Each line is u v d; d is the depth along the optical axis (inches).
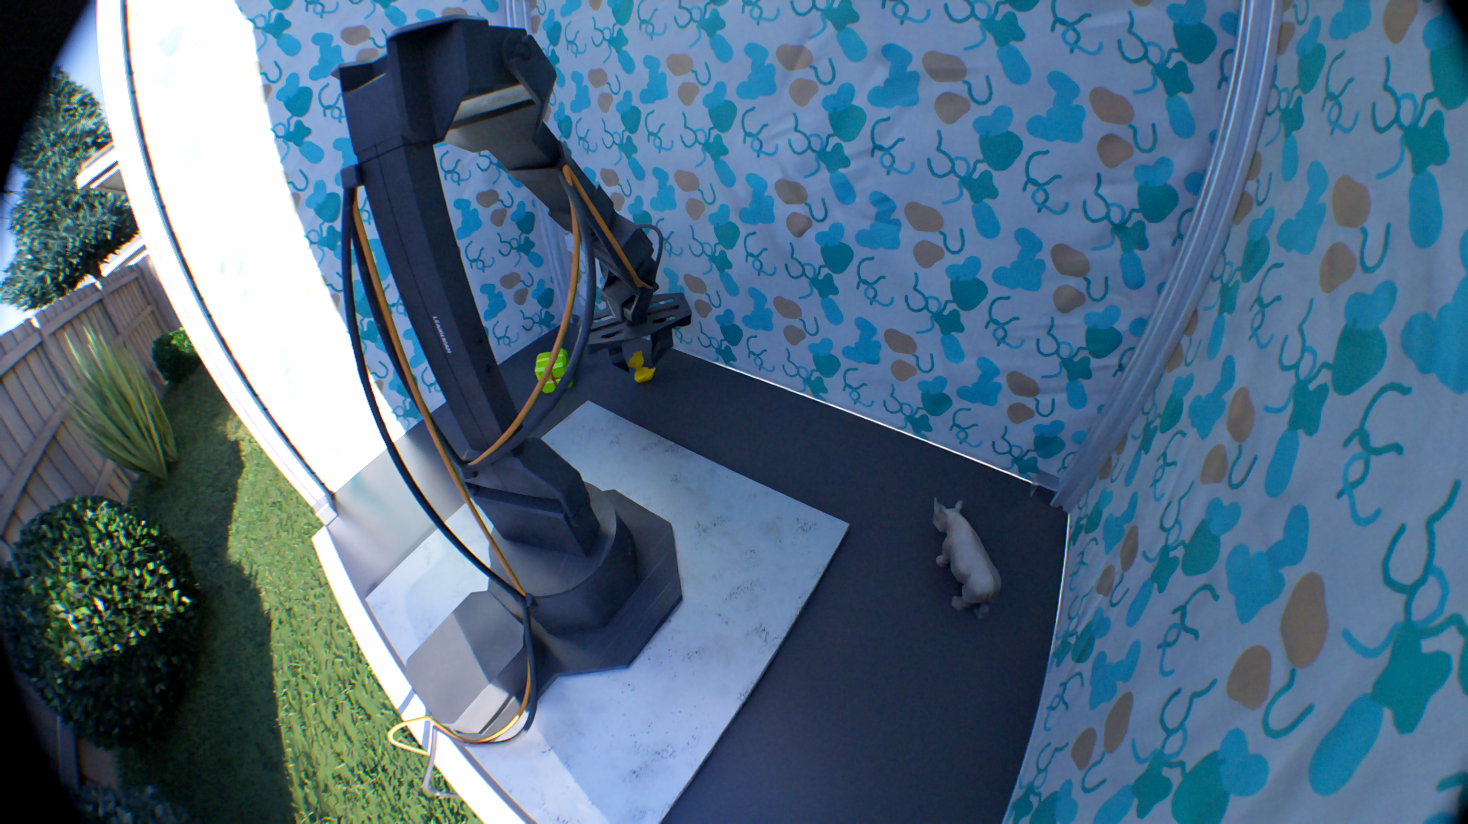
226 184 7.98
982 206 14.05
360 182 5.50
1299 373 4.94
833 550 16.98
